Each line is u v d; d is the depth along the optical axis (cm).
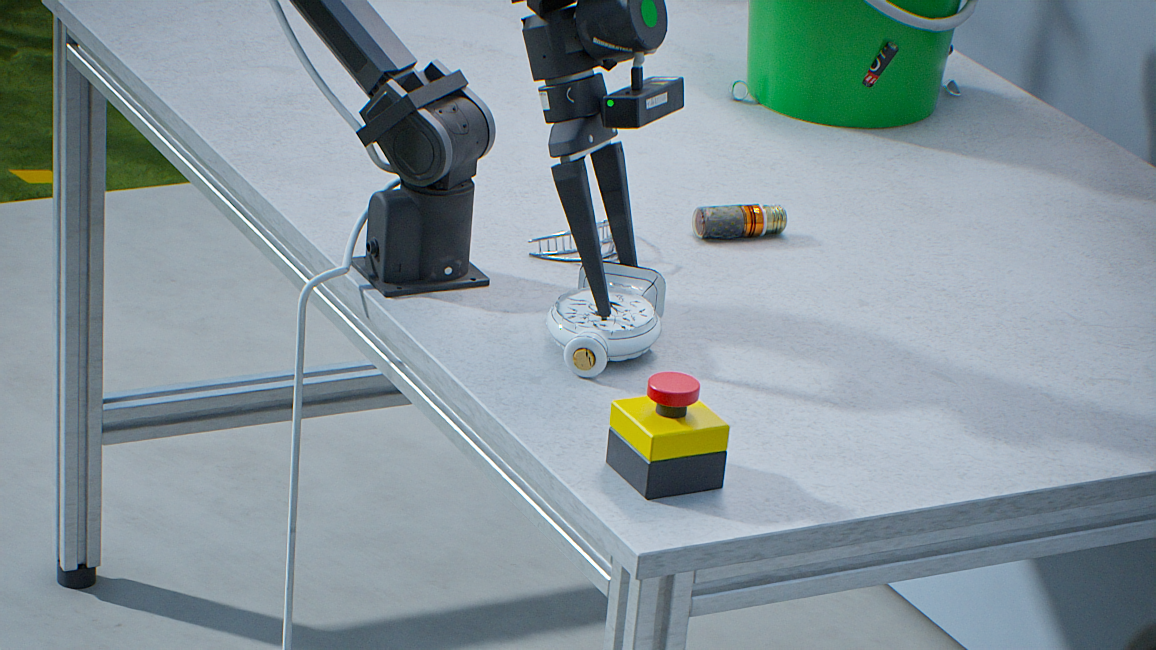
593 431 242.0
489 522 385.8
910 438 245.0
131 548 373.0
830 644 364.3
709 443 231.9
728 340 259.6
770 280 272.0
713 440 231.9
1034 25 333.1
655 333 253.3
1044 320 268.4
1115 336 266.4
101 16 322.7
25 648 350.0
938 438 245.4
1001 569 355.4
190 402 357.5
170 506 383.4
